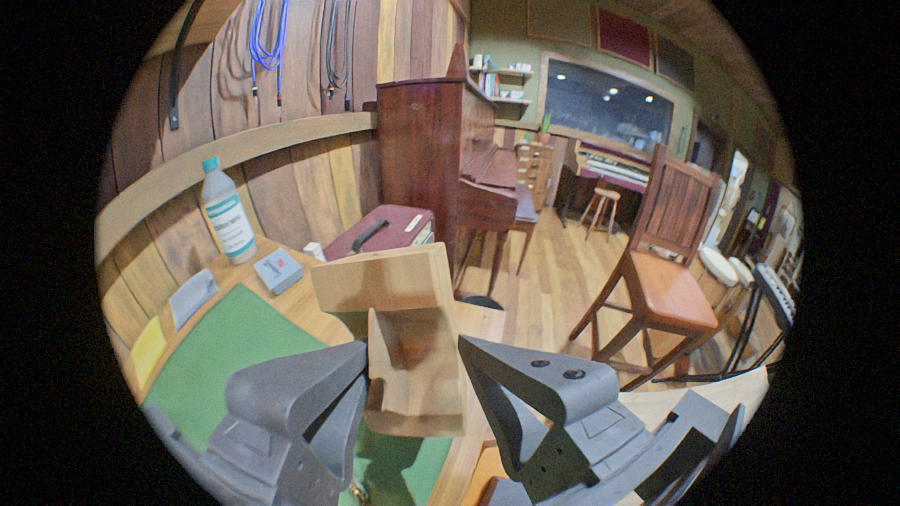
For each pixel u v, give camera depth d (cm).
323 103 53.3
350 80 60.2
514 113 223.9
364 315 9.0
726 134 89.3
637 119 387.1
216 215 21.4
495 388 6.9
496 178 99.4
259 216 42.5
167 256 16.0
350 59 55.2
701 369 50.2
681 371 58.9
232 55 17.1
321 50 41.9
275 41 25.9
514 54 181.6
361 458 9.2
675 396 7.6
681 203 48.0
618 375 75.0
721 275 38.1
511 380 5.1
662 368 44.1
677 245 52.9
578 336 102.8
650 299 41.3
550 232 209.3
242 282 23.8
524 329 110.7
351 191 80.8
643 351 83.0
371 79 70.6
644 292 44.6
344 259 10.0
